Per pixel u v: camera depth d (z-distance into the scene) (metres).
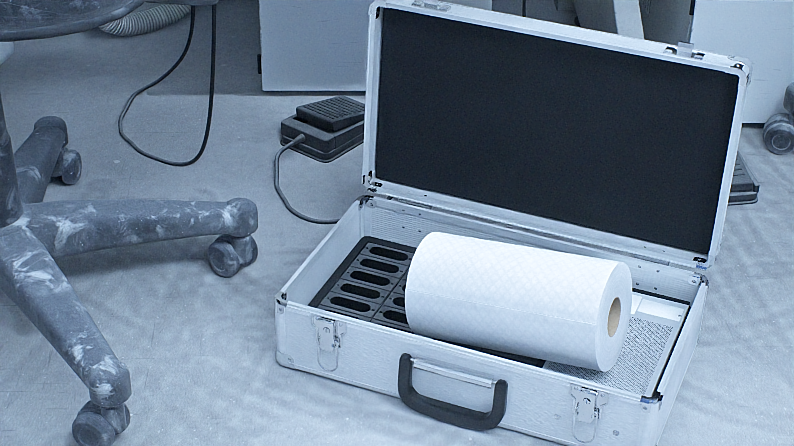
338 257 1.828
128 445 1.599
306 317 1.659
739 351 1.760
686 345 1.657
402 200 1.849
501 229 1.801
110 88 2.310
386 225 1.871
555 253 1.609
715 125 1.665
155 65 2.381
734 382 1.710
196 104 2.270
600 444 1.582
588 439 1.585
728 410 1.666
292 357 1.700
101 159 2.122
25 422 1.628
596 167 1.748
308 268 1.735
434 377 1.628
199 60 2.399
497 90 1.755
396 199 2.042
